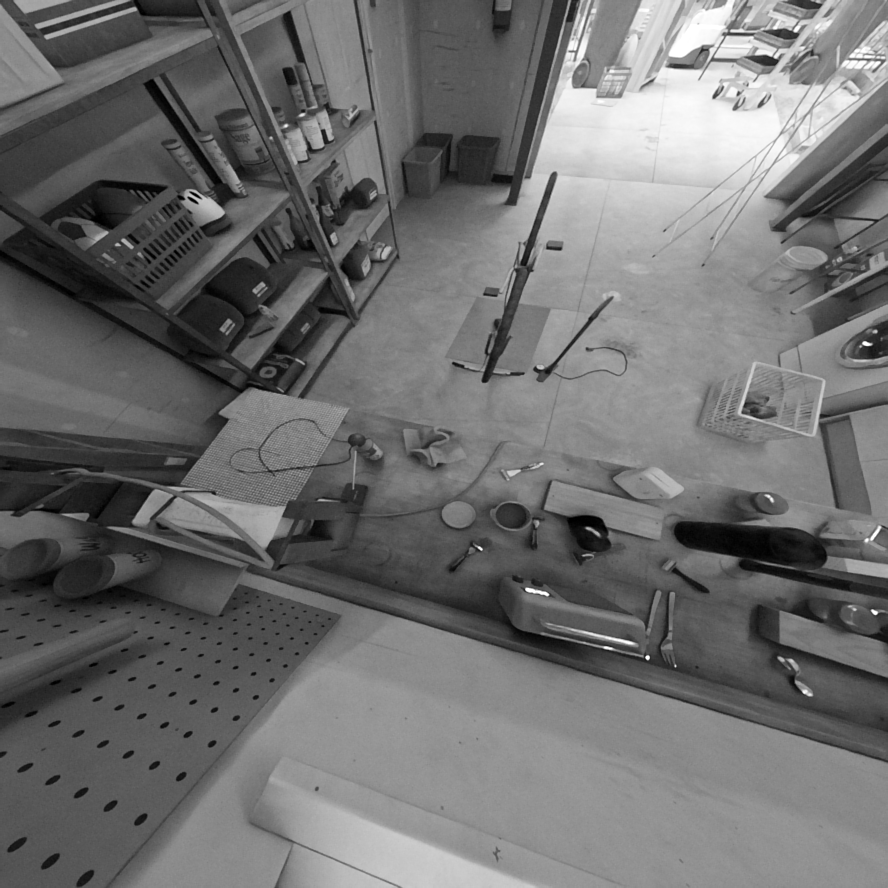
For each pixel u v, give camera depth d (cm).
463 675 38.9
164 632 31.0
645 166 295.8
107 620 30.7
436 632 49.8
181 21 84.2
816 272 221.9
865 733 46.9
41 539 33.9
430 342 204.4
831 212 253.1
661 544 63.6
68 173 87.5
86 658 25.2
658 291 218.6
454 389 186.8
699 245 239.9
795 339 195.1
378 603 53.0
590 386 184.4
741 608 58.0
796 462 158.9
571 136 328.6
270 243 160.7
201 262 102.2
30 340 92.2
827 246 234.2
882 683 52.5
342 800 18.1
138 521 27.7
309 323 189.9
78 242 78.9
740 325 201.8
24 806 15.0
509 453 73.8
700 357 191.3
